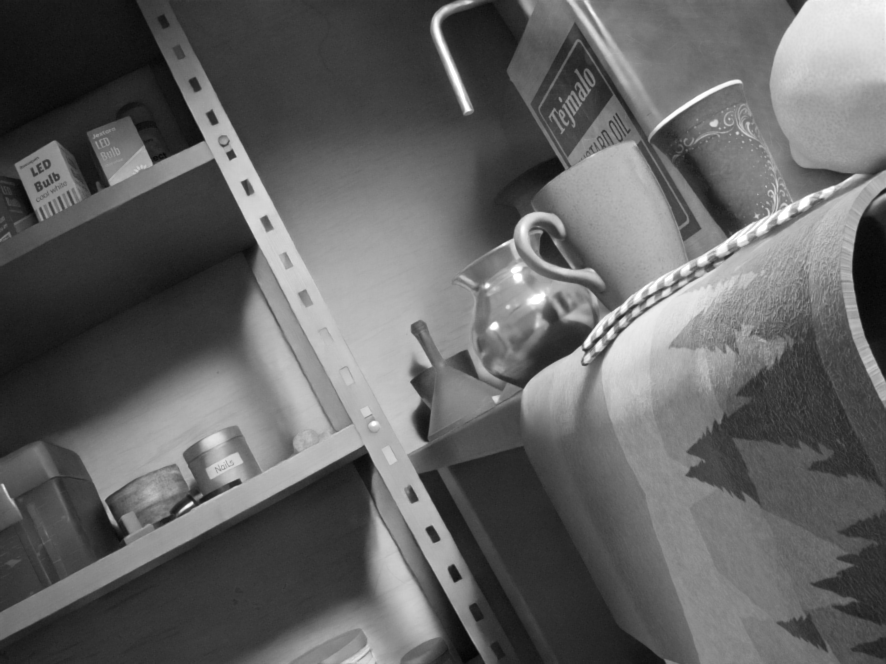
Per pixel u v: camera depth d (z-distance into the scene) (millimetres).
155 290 1317
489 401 1027
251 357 1359
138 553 898
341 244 1413
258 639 1281
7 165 1356
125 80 1412
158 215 1055
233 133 997
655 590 406
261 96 1441
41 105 1335
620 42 802
